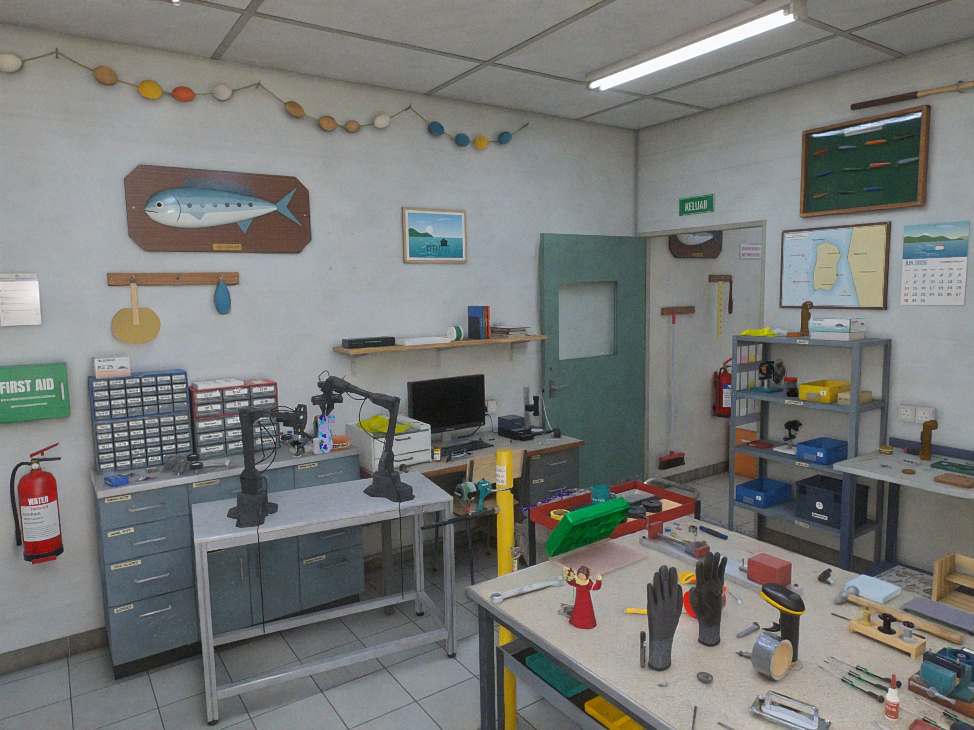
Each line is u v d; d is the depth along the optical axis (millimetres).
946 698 1370
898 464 3292
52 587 3090
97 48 3017
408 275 4011
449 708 2704
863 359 3748
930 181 3398
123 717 2687
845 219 3769
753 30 2889
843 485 3330
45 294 2981
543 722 2606
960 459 3360
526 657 1982
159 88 3106
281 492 3106
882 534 3738
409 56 3323
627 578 2080
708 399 5771
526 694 2787
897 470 3190
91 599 3186
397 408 3044
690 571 2121
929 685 1407
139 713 2711
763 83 3894
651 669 1588
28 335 2958
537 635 1752
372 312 3897
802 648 1665
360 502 2939
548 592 1995
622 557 2240
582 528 2191
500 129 4304
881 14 2910
